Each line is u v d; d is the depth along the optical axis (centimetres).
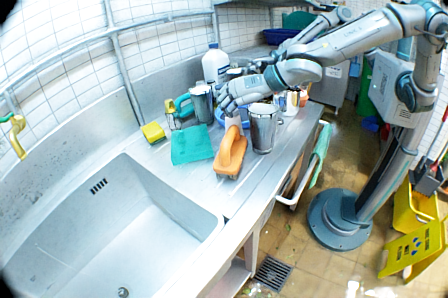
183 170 51.6
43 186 40.9
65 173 48.3
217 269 30.0
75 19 33.5
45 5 21.4
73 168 50.9
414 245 58.7
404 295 54.7
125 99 61.5
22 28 18.7
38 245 34.7
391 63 42.6
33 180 37.1
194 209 46.4
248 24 106.7
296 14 128.1
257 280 92.7
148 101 70.6
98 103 52.8
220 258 31.6
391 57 42.6
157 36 63.0
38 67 28.7
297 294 81.8
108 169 58.2
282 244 109.4
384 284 68.4
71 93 44.3
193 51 81.7
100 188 56.7
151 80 67.9
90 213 54.5
